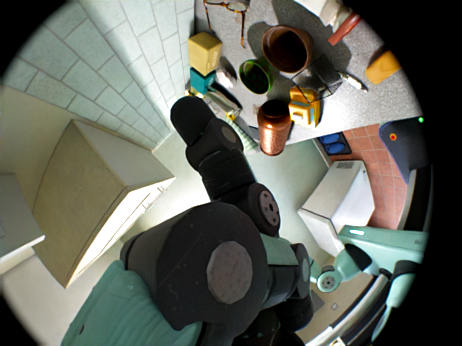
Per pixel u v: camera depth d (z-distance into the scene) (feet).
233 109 2.005
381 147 1.840
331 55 0.456
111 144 1.495
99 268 2.669
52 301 1.045
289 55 0.687
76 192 1.049
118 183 1.066
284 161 4.183
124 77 1.117
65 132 0.970
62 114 0.821
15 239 0.365
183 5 0.651
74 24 0.253
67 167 1.015
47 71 0.380
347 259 1.164
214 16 0.777
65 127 0.961
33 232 0.559
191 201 4.177
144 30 0.737
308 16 0.314
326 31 0.325
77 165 1.021
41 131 0.699
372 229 0.913
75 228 1.087
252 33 0.768
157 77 1.525
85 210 1.074
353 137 2.665
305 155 4.199
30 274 0.979
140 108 1.845
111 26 0.490
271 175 4.212
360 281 2.635
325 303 3.310
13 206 0.456
